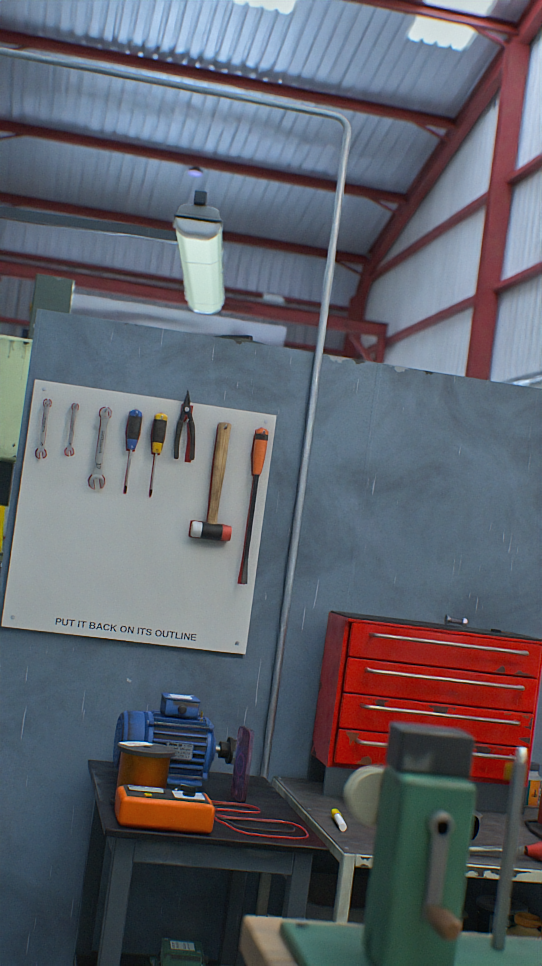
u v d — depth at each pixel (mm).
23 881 3178
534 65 13889
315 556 3321
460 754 1308
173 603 3237
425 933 1273
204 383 3275
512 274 13672
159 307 19154
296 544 3286
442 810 1278
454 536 3390
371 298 19736
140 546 3223
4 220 19172
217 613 3256
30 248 19260
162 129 16817
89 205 18992
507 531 3417
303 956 1294
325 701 3190
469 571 3397
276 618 3301
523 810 3181
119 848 2492
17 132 16885
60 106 16494
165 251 19587
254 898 3282
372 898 1320
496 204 13909
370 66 15146
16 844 3176
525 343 13024
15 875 3175
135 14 14627
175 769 3007
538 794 3300
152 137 17089
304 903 2556
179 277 19698
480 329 13859
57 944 3192
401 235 18422
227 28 14678
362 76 15348
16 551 3168
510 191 13939
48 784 3193
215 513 3225
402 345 17579
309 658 3315
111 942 2487
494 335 13971
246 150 17142
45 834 3190
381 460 3356
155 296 17600
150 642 3225
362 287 19621
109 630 3207
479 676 3143
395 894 1269
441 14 14020
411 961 1271
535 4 13734
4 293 19213
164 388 3256
